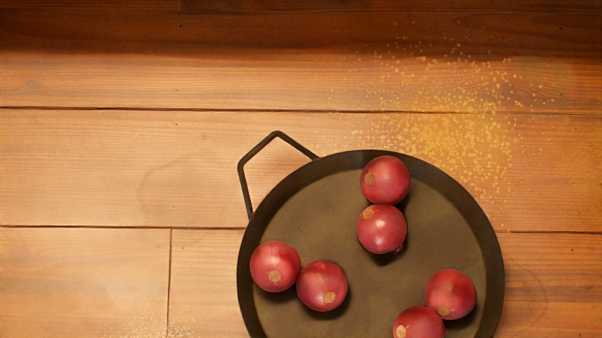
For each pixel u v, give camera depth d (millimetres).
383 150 2320
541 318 2284
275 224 2321
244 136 2362
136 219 2326
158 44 2404
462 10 2419
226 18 2415
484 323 2270
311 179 2335
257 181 2342
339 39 2406
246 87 2384
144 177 2344
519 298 2292
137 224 2324
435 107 2375
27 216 2328
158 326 2281
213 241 2317
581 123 2367
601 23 2412
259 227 2308
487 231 2295
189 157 2353
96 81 2387
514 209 2330
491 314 2266
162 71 2391
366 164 2339
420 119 2369
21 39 2406
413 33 2408
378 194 2271
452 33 2408
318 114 2372
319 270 2229
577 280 2300
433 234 2317
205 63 2395
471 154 2353
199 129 2365
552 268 2305
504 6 2420
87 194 2337
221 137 2362
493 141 2359
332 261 2306
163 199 2335
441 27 2411
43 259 2309
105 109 2384
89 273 2303
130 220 2326
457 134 2362
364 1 2423
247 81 2387
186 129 2365
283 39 2406
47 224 2324
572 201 2333
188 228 2331
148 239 2317
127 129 2365
